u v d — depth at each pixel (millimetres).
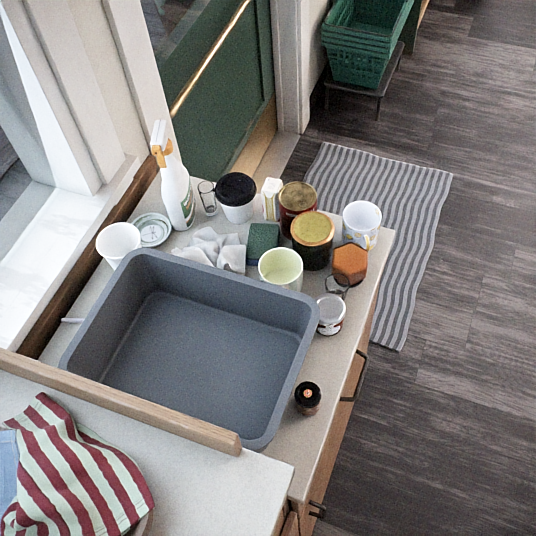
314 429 1085
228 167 2315
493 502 1857
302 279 1218
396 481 1903
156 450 859
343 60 2603
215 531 796
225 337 1190
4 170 2706
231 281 1127
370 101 2879
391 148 2703
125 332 1199
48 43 1011
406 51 3050
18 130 1182
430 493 1879
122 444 866
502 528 1816
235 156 2354
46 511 747
